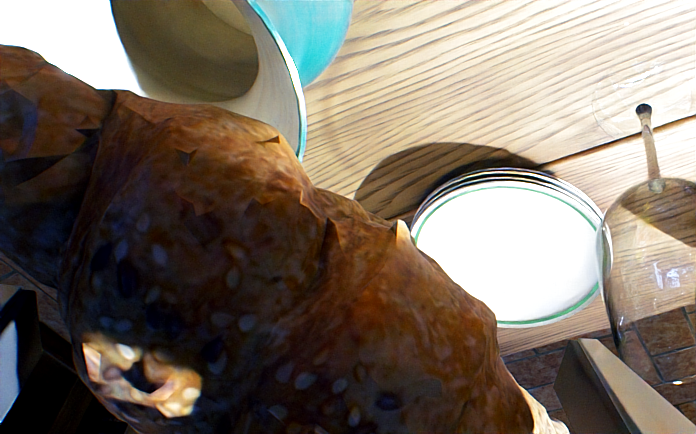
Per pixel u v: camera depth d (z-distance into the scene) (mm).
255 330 73
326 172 455
